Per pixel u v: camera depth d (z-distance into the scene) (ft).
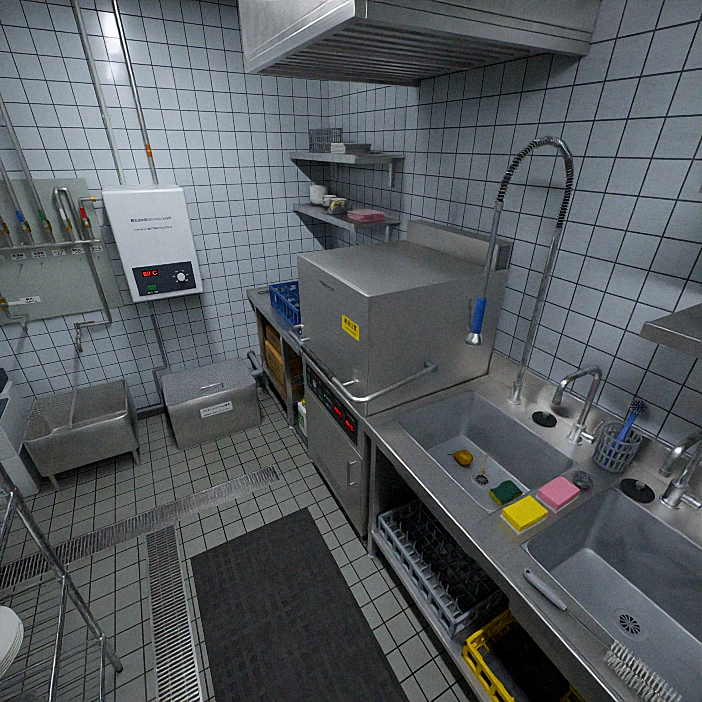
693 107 3.131
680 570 3.476
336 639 5.087
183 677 4.766
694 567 3.370
